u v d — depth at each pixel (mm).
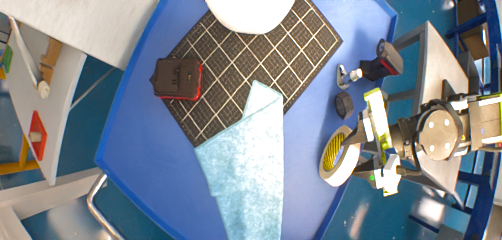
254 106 442
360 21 455
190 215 439
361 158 1014
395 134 264
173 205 439
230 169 428
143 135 445
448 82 410
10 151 1211
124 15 380
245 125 438
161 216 438
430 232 1187
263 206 432
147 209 429
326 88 449
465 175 709
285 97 445
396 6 1260
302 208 439
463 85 411
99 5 291
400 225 1196
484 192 472
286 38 449
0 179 1191
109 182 1211
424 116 211
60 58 291
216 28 450
